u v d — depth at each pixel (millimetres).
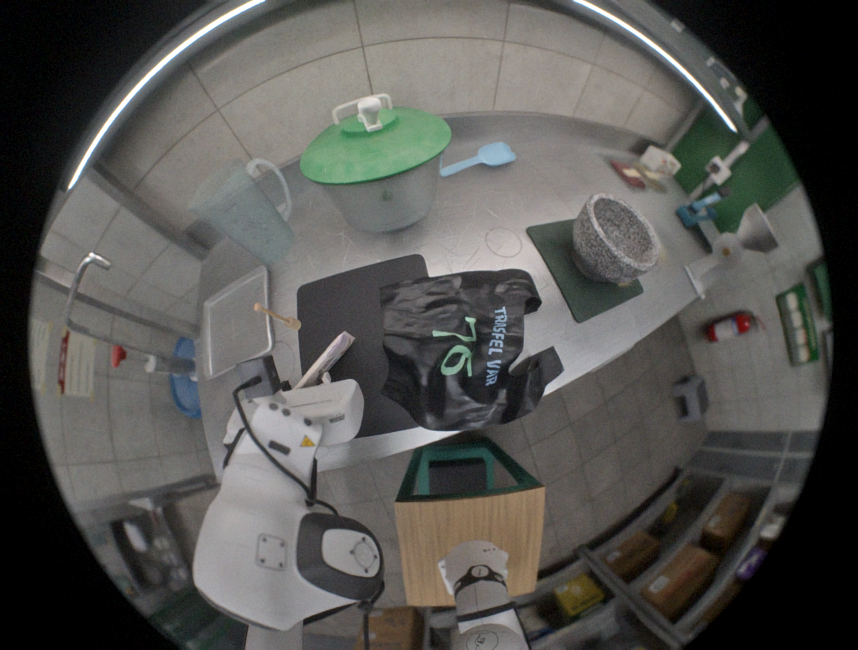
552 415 1157
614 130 425
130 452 262
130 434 290
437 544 424
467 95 341
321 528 132
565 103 362
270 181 376
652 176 458
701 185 386
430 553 417
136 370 395
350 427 236
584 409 1153
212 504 94
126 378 339
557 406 1168
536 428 1144
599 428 1118
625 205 286
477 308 363
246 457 141
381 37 172
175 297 503
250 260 415
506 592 257
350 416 237
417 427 327
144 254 293
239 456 140
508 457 735
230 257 423
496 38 193
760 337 473
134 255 266
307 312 375
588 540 920
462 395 334
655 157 442
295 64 169
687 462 902
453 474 880
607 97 313
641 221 278
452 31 178
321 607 82
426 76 279
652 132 410
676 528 676
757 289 452
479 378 313
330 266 398
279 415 156
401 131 252
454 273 380
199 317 387
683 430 1041
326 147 254
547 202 428
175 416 534
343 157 245
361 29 145
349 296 379
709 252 410
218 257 427
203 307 369
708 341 899
